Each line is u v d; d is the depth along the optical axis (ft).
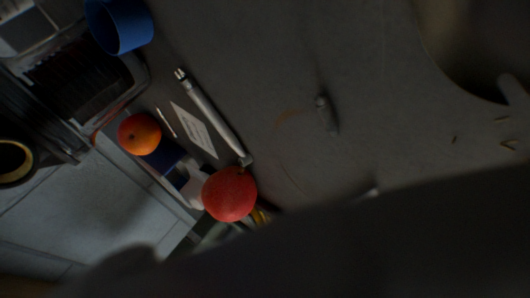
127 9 0.635
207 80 0.783
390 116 0.451
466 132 0.385
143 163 1.694
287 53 0.494
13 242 1.825
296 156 0.787
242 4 0.473
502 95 0.264
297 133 0.685
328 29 0.401
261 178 1.161
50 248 2.065
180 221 3.294
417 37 0.331
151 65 0.980
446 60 0.305
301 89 0.545
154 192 2.701
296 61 0.494
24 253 1.920
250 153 1.014
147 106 1.496
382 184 0.616
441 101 0.374
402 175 0.547
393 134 0.478
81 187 2.042
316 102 0.505
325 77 0.478
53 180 1.852
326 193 0.849
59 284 2.242
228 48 0.599
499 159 0.384
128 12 0.635
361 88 0.446
